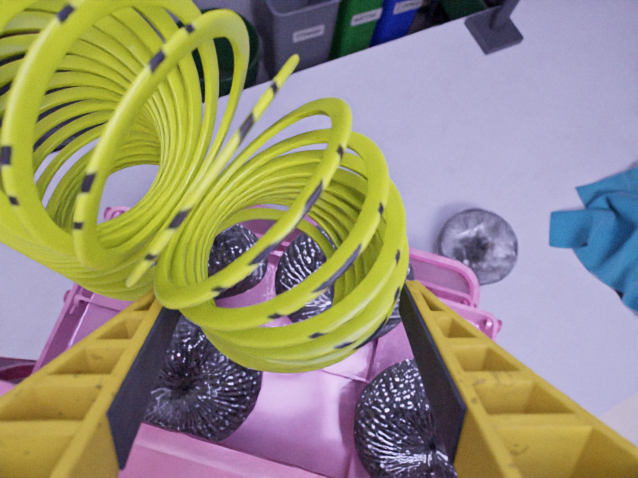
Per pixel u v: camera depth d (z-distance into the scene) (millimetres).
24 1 82
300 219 80
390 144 542
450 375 92
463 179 535
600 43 621
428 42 597
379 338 297
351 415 295
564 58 607
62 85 147
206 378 246
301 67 1468
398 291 117
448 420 91
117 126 71
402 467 246
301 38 1335
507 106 574
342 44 1471
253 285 263
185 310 105
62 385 85
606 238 521
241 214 178
